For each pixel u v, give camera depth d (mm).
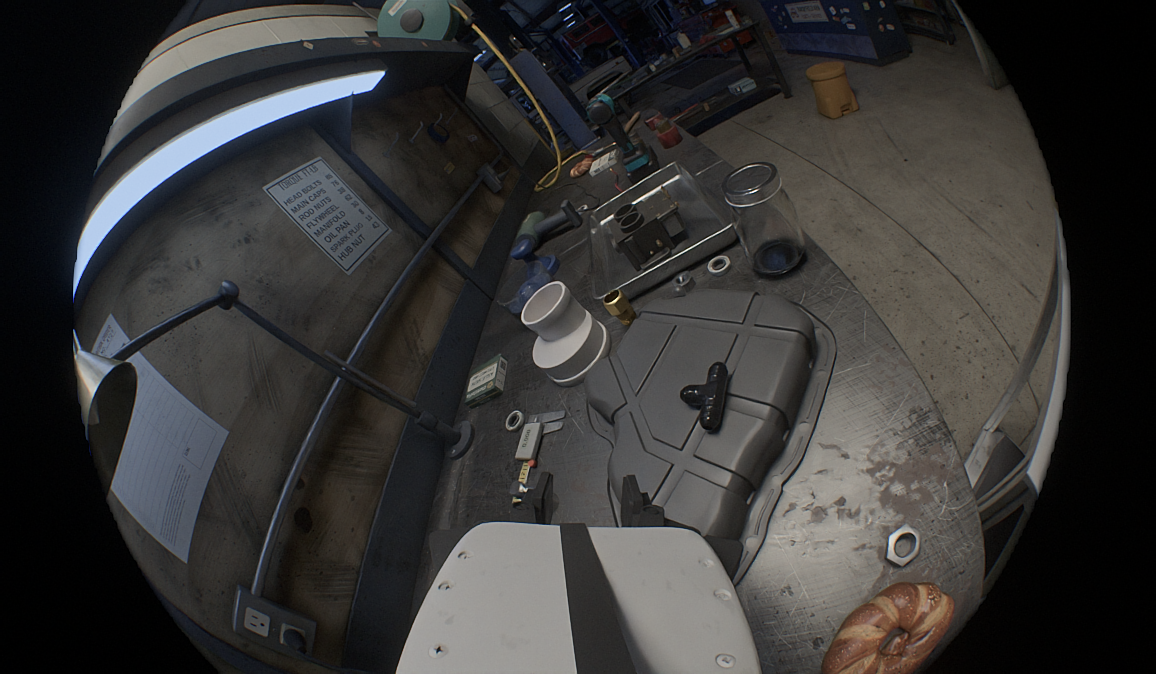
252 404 344
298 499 344
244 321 374
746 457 240
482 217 1130
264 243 441
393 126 890
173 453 202
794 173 1831
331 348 503
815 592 164
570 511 367
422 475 540
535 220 1008
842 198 1444
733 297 353
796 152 1947
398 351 629
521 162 1808
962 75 948
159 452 181
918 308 874
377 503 449
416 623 60
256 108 308
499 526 119
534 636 58
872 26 1544
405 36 940
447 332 760
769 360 278
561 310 473
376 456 490
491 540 107
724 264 462
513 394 598
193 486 211
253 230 425
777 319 298
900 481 172
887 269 1058
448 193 1012
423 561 441
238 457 293
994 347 542
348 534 380
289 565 278
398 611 360
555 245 940
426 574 418
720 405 268
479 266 981
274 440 353
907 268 984
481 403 639
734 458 244
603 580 77
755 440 244
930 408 183
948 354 701
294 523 320
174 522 156
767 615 175
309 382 443
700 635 56
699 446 271
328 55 405
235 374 335
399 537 441
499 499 447
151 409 191
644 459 297
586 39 10779
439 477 569
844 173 1527
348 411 484
